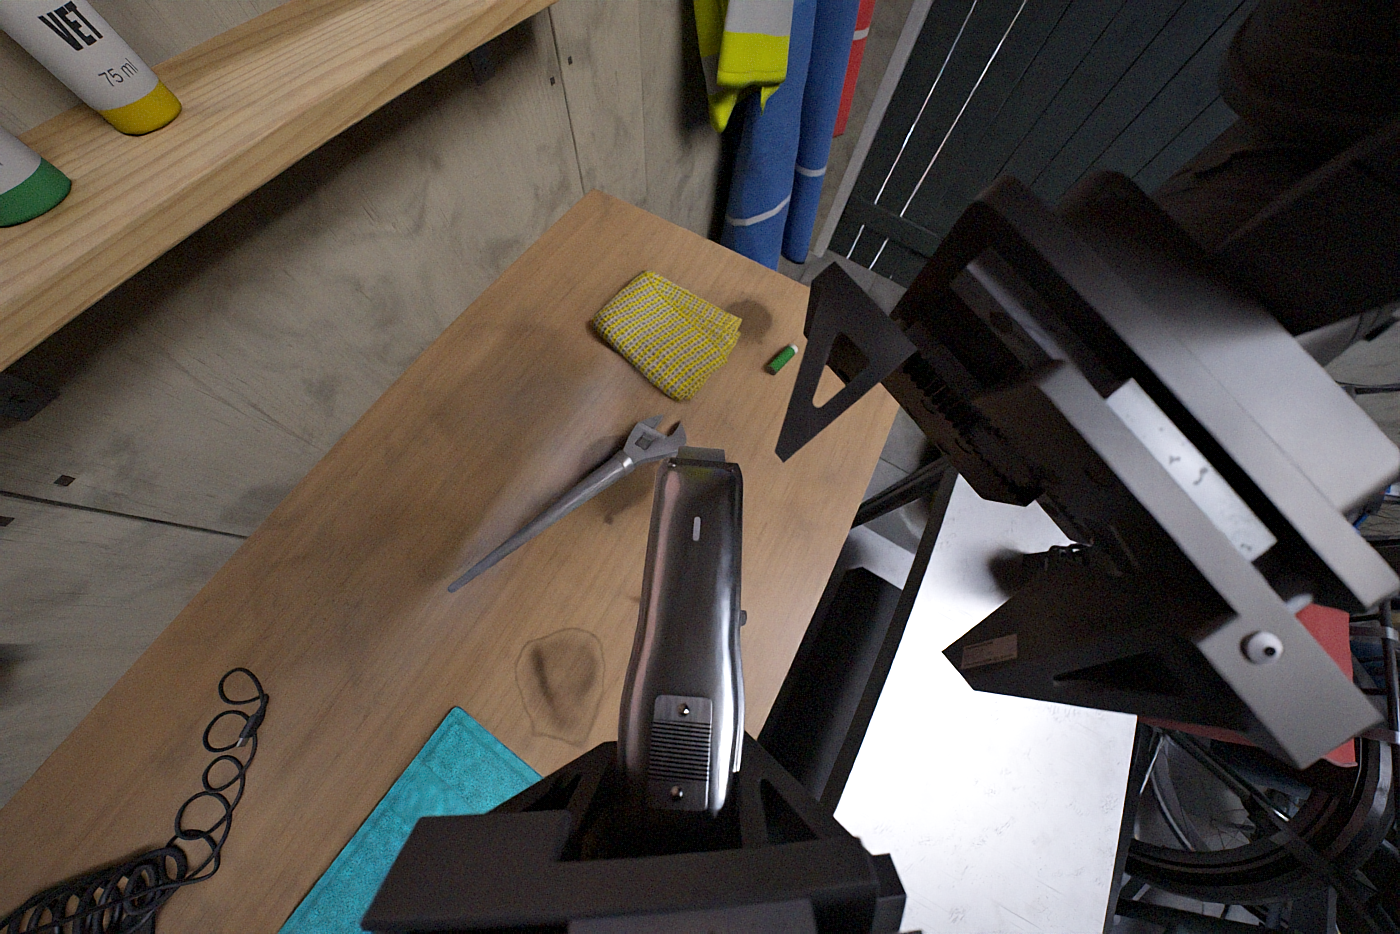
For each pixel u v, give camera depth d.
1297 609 0.065
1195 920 0.617
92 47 0.152
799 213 1.003
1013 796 0.505
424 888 0.061
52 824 0.281
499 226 0.471
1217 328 0.067
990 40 0.999
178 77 0.195
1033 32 0.948
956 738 0.526
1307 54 0.059
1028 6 0.917
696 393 0.471
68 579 0.265
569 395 0.457
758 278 0.542
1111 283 0.067
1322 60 0.058
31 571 0.246
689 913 0.059
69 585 0.267
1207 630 0.065
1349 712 0.060
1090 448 0.069
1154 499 0.066
